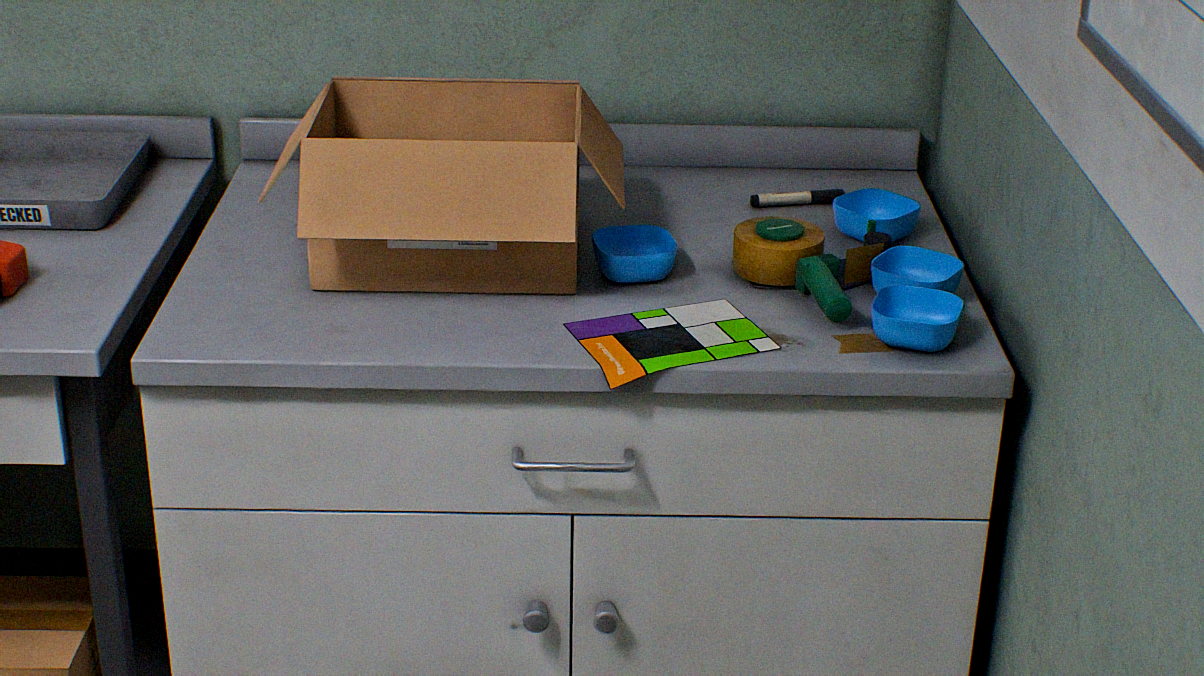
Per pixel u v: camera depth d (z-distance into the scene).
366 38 2.427
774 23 2.420
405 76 2.451
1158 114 1.480
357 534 2.004
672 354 1.917
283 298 2.037
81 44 2.429
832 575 2.032
